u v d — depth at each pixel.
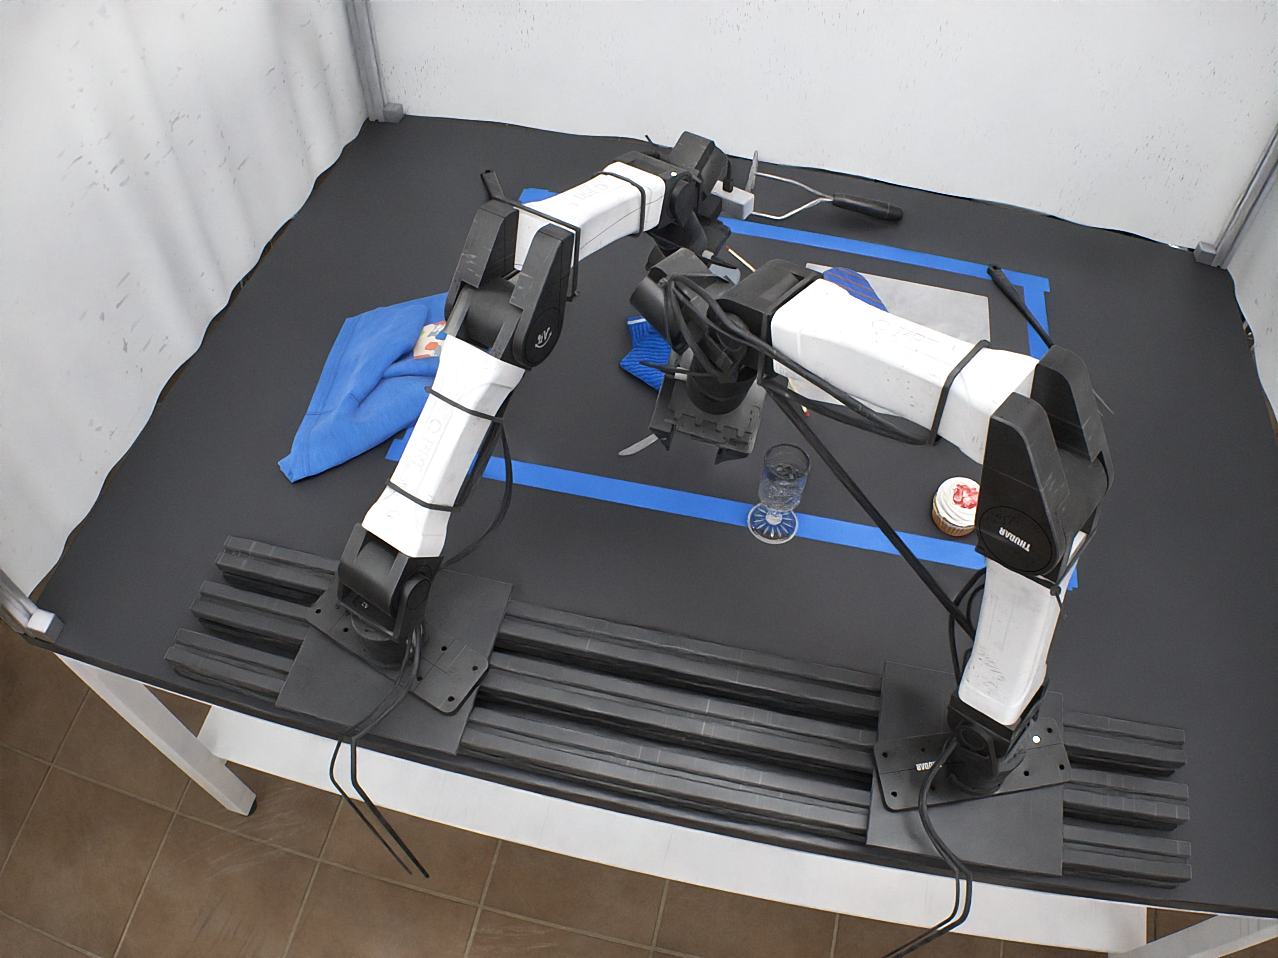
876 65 1.352
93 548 1.040
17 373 0.907
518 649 0.971
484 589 0.970
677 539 1.068
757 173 1.376
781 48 1.362
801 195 1.479
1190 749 0.910
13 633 1.743
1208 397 1.232
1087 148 1.361
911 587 1.034
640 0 1.358
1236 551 1.069
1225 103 1.224
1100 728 0.887
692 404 0.835
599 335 1.268
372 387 1.160
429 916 1.460
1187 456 1.163
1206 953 1.004
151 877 1.468
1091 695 0.952
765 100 1.443
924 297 1.333
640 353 1.216
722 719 0.901
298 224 1.415
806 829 0.859
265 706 0.929
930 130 1.413
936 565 1.052
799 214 1.447
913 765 0.849
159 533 1.056
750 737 0.882
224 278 1.289
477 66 1.513
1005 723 0.722
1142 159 1.347
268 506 1.084
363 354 1.195
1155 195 1.393
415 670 0.858
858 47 1.335
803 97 1.423
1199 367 1.269
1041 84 1.303
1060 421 0.571
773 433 1.168
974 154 1.427
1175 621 1.008
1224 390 1.242
